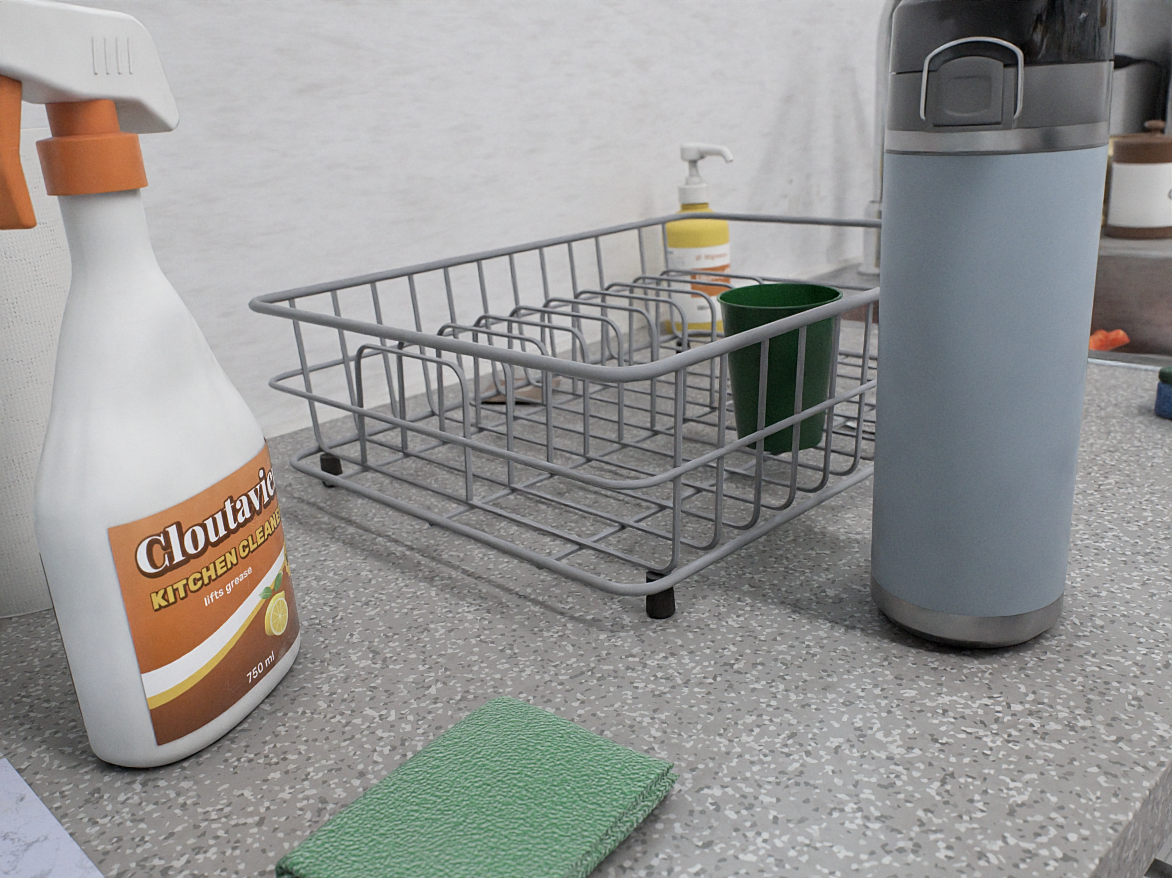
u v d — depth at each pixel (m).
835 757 0.371
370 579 0.534
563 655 0.450
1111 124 1.848
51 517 0.357
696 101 1.059
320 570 0.548
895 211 0.396
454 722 0.407
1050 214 0.368
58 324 0.508
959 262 0.379
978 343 0.385
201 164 0.713
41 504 0.359
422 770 0.351
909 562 0.428
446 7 0.828
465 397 0.549
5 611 0.518
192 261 0.721
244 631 0.411
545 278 0.787
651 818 0.347
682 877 0.320
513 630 0.474
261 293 0.761
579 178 0.964
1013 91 0.349
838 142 1.253
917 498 0.417
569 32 0.923
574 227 0.971
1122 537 0.524
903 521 0.426
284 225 0.764
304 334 0.793
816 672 0.425
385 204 0.822
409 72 0.815
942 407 0.399
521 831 0.323
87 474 0.355
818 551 0.531
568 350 0.973
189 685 0.386
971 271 0.378
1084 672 0.412
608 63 0.963
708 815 0.346
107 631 0.367
